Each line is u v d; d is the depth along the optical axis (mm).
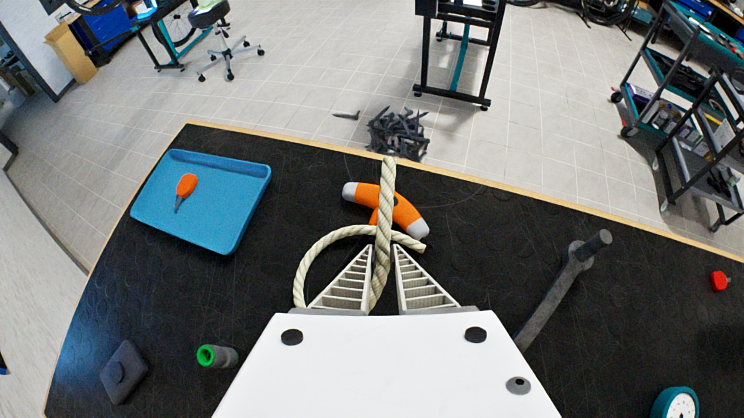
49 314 469
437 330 76
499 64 1894
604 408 195
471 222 306
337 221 314
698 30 753
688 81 1157
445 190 327
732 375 168
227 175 351
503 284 270
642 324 230
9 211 905
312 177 345
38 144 2019
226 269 291
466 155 1480
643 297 245
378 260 189
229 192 338
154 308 267
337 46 2085
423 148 1514
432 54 1966
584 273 267
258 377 55
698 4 1580
